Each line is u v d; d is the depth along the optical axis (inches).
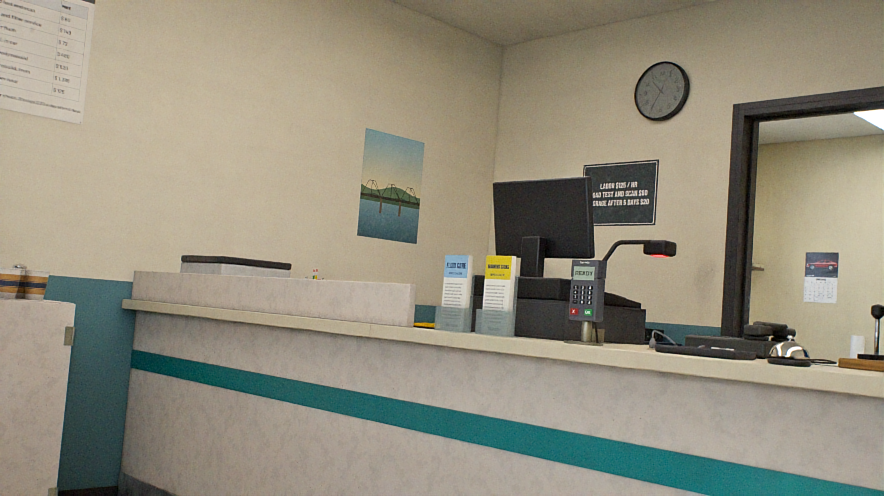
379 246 195.03
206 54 164.86
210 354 136.34
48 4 144.45
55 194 145.48
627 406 82.89
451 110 210.75
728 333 172.46
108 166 151.76
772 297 307.29
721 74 179.70
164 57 158.94
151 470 145.67
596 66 202.32
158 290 147.86
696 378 78.20
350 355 112.41
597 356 82.55
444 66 209.02
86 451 149.31
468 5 195.95
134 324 155.19
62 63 146.09
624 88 196.21
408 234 201.00
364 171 191.77
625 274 191.04
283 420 121.14
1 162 139.56
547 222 104.50
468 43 214.79
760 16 174.96
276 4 175.72
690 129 183.45
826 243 296.02
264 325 126.75
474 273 216.68
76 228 147.94
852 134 290.48
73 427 147.75
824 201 297.93
